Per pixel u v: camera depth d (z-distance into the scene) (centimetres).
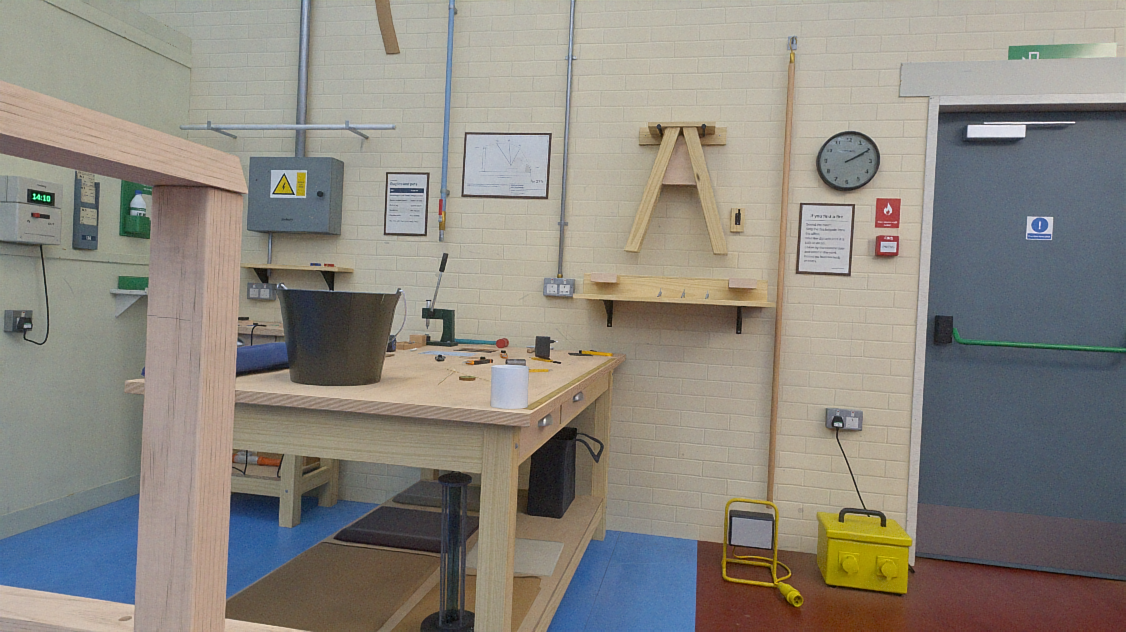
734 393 323.7
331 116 364.3
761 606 258.1
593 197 336.7
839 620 249.7
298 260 368.4
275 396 160.1
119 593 244.8
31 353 299.4
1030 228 307.8
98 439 334.6
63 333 313.7
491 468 155.0
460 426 157.7
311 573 218.5
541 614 199.4
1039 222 307.1
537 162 341.6
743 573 289.1
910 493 307.6
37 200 286.6
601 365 262.9
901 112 309.0
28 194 282.8
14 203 278.8
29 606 62.6
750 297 301.3
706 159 325.9
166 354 52.1
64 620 60.3
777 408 316.5
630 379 333.3
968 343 303.4
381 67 358.6
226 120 376.7
